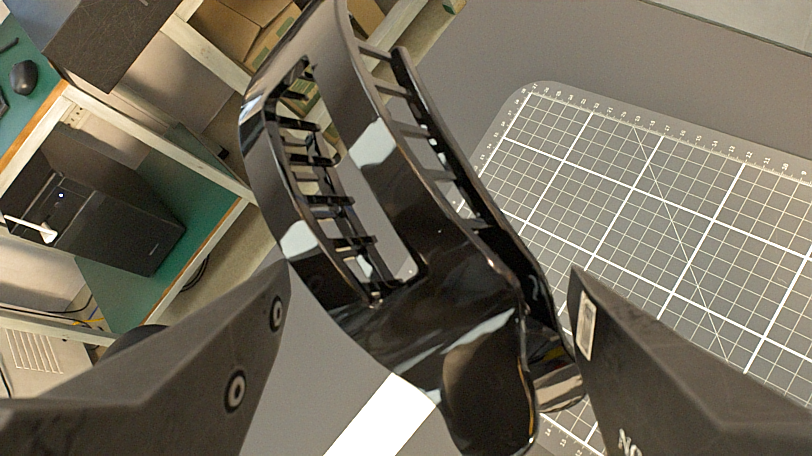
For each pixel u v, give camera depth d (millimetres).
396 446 342
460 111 415
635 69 362
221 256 1787
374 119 104
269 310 113
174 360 83
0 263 1818
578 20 397
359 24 1672
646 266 311
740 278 287
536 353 128
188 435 85
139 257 1471
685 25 357
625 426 95
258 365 110
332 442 363
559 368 128
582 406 300
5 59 1216
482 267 105
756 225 292
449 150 122
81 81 1695
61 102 1062
